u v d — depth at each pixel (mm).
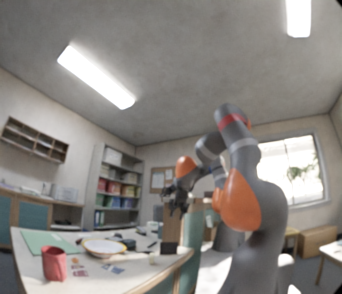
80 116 2463
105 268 385
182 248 727
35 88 1631
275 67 1194
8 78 1161
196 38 1101
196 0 740
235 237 800
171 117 2461
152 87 1802
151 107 2221
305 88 1301
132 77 1638
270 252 253
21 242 310
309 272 574
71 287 209
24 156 1450
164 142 3419
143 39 1145
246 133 494
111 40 1132
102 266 395
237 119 531
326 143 1488
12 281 331
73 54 1177
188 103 2073
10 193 930
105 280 303
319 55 764
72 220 1863
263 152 2198
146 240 871
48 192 1706
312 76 1073
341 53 525
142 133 3103
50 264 220
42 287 150
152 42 1179
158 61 1405
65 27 882
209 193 1681
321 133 1592
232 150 506
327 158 1417
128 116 2490
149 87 1803
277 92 1550
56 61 1261
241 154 453
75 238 628
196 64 1404
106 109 2294
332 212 1063
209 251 803
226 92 1761
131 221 3034
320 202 1262
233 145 508
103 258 473
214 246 831
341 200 1006
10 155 1244
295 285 518
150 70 1531
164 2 783
